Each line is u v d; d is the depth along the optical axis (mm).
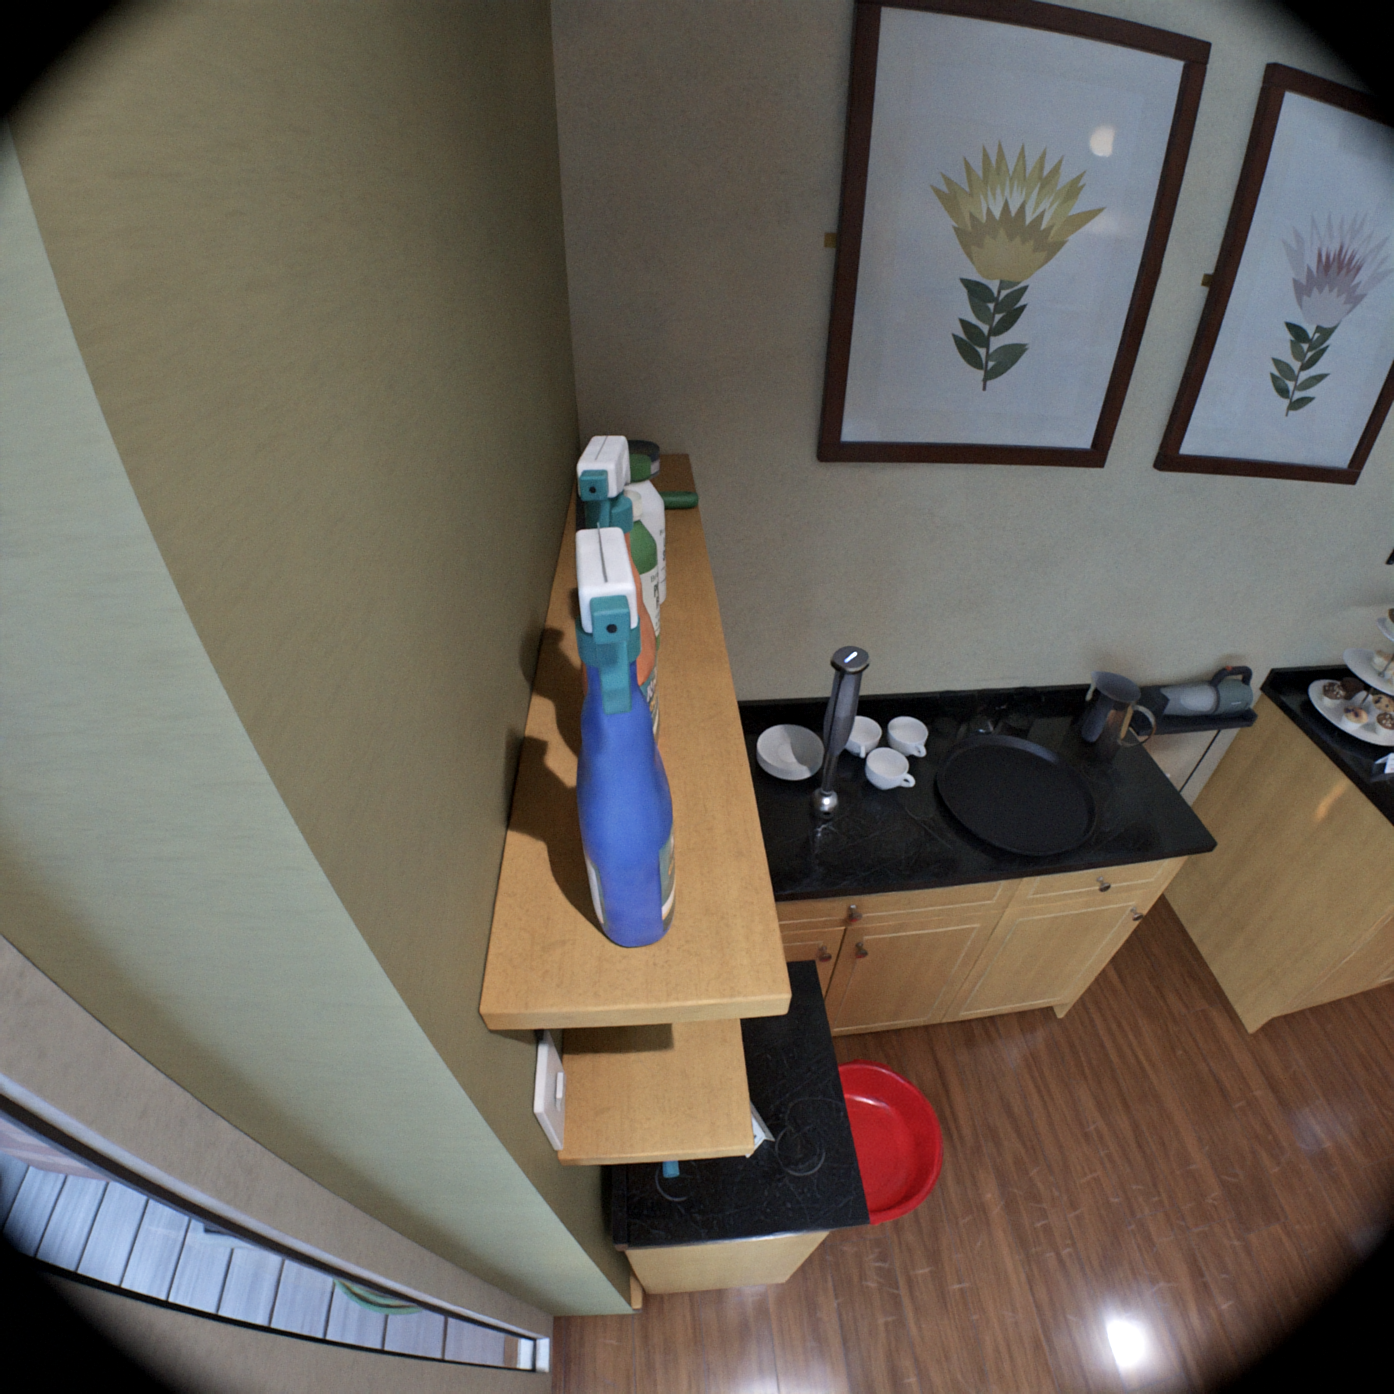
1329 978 1576
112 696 171
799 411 1215
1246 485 1356
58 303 110
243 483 183
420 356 343
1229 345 1151
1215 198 993
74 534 141
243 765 191
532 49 668
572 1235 645
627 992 409
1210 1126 1561
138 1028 300
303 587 220
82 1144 289
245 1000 281
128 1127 299
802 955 1457
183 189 144
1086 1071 1727
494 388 523
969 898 1375
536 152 719
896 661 1593
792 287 1080
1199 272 1075
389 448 301
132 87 119
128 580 150
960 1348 1219
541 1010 399
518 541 617
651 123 914
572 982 414
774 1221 825
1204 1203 1406
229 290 170
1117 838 1335
